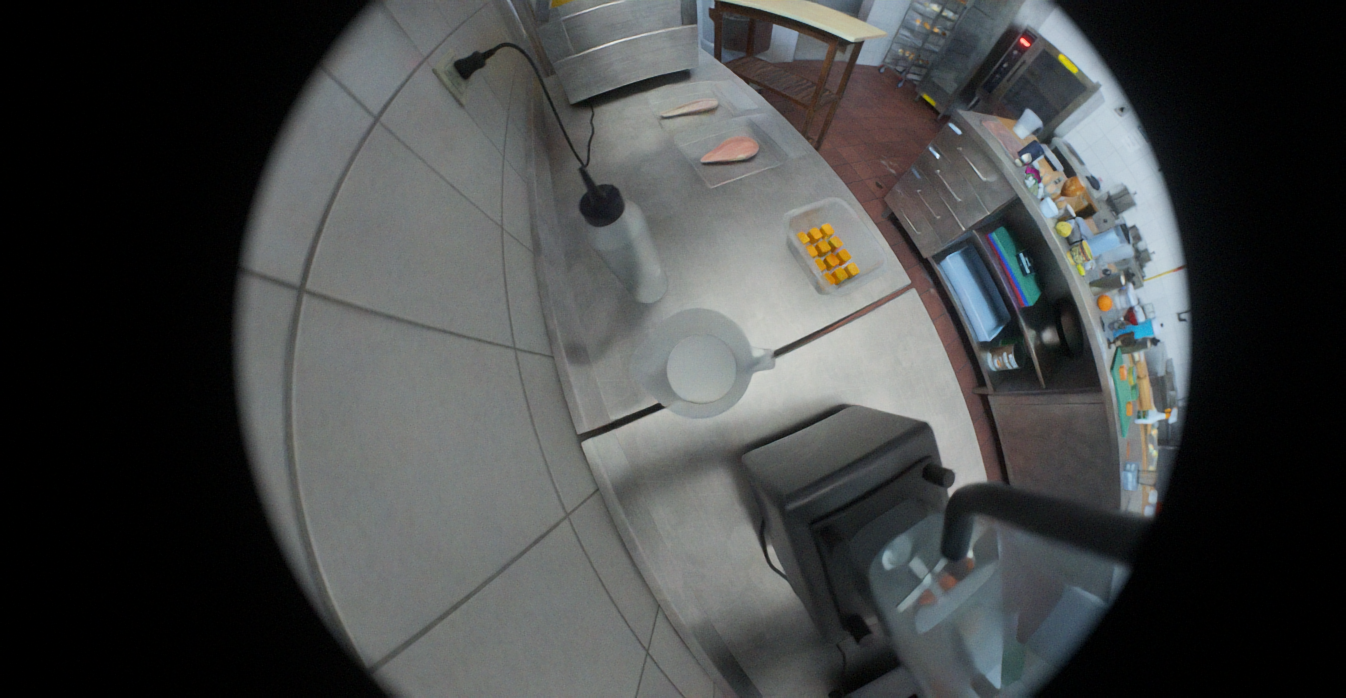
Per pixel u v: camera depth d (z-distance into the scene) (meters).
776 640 0.276
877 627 0.271
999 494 0.060
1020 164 0.518
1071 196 0.385
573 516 0.207
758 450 0.324
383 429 0.077
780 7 0.648
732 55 1.369
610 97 0.549
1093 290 0.420
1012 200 0.614
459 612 0.063
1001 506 0.056
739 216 0.441
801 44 2.127
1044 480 0.679
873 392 0.372
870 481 0.172
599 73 0.471
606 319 0.399
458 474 0.115
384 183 0.096
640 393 0.374
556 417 0.264
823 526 0.159
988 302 1.122
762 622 0.287
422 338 0.124
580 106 0.545
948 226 0.967
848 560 0.151
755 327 0.395
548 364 0.293
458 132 0.191
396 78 0.083
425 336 0.127
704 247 0.426
